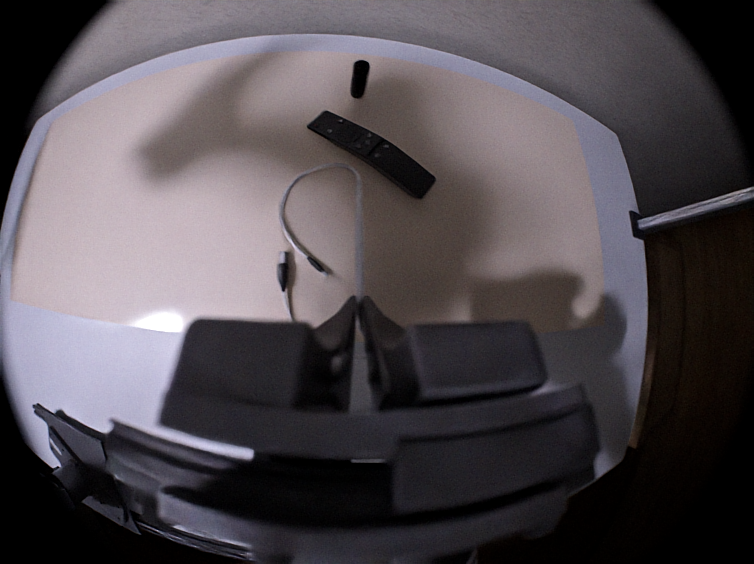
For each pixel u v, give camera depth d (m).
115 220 0.224
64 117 0.185
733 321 0.728
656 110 0.305
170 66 0.247
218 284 0.251
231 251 0.256
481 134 0.328
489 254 0.311
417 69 0.321
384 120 0.301
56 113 0.174
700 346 1.071
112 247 0.222
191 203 0.250
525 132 0.347
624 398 0.360
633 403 0.368
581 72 0.318
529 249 0.325
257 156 0.269
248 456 0.239
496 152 0.330
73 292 0.199
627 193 0.406
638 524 0.962
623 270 0.375
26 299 0.159
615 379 0.353
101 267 0.216
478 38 0.316
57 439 0.129
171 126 0.247
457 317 0.297
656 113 0.313
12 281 0.143
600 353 0.345
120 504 0.149
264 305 0.259
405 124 0.306
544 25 0.243
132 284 0.227
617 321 0.360
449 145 0.315
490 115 0.336
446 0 0.244
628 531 1.025
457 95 0.328
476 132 0.326
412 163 0.281
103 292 0.215
